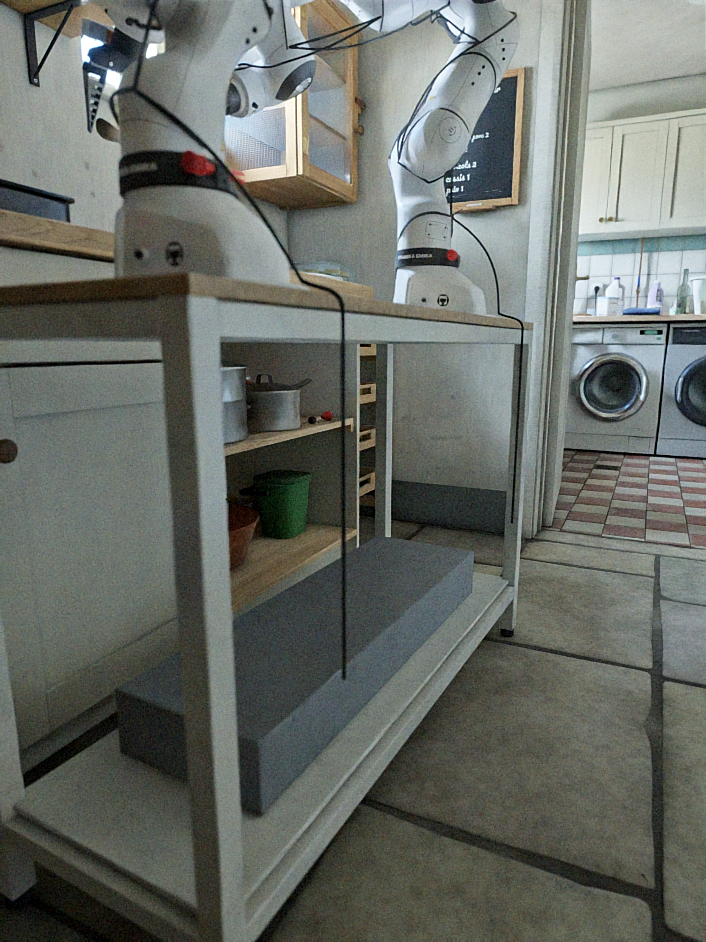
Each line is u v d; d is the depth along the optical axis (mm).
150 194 626
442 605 1244
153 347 1114
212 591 514
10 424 878
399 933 755
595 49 3704
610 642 1503
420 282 1232
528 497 2280
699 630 1566
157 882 649
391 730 932
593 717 1200
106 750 862
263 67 1235
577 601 1747
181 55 616
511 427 1423
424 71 2164
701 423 3856
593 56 3794
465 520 2417
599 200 4139
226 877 573
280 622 1034
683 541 2281
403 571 1270
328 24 2020
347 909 787
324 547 1857
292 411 1677
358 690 940
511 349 2219
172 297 464
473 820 936
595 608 1700
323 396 2004
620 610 1687
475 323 1035
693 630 1565
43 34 1476
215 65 636
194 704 537
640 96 4195
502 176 2110
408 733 959
